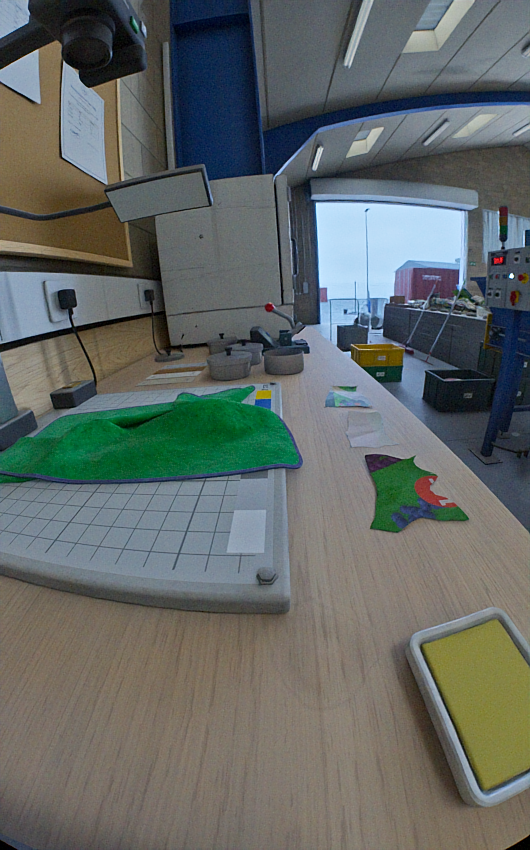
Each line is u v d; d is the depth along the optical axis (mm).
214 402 315
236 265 931
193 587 144
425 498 217
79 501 217
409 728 79
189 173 352
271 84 3290
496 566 146
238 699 100
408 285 13678
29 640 117
